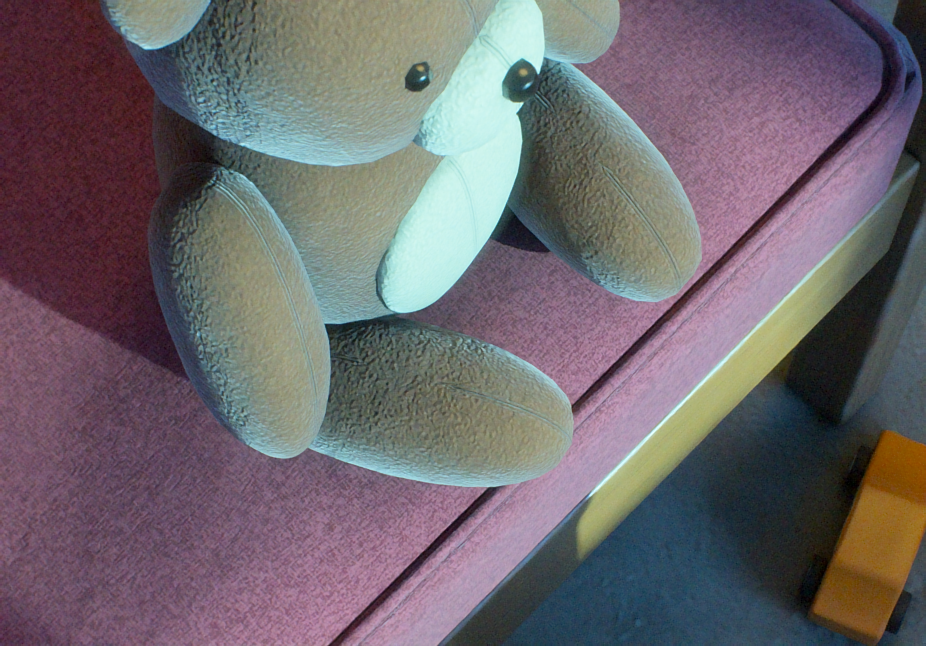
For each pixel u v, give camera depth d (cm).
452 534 65.2
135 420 65.9
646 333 67.8
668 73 69.7
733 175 68.8
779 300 74.9
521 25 48.9
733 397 84.4
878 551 103.8
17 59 70.9
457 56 48.1
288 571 63.7
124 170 69.1
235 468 64.7
